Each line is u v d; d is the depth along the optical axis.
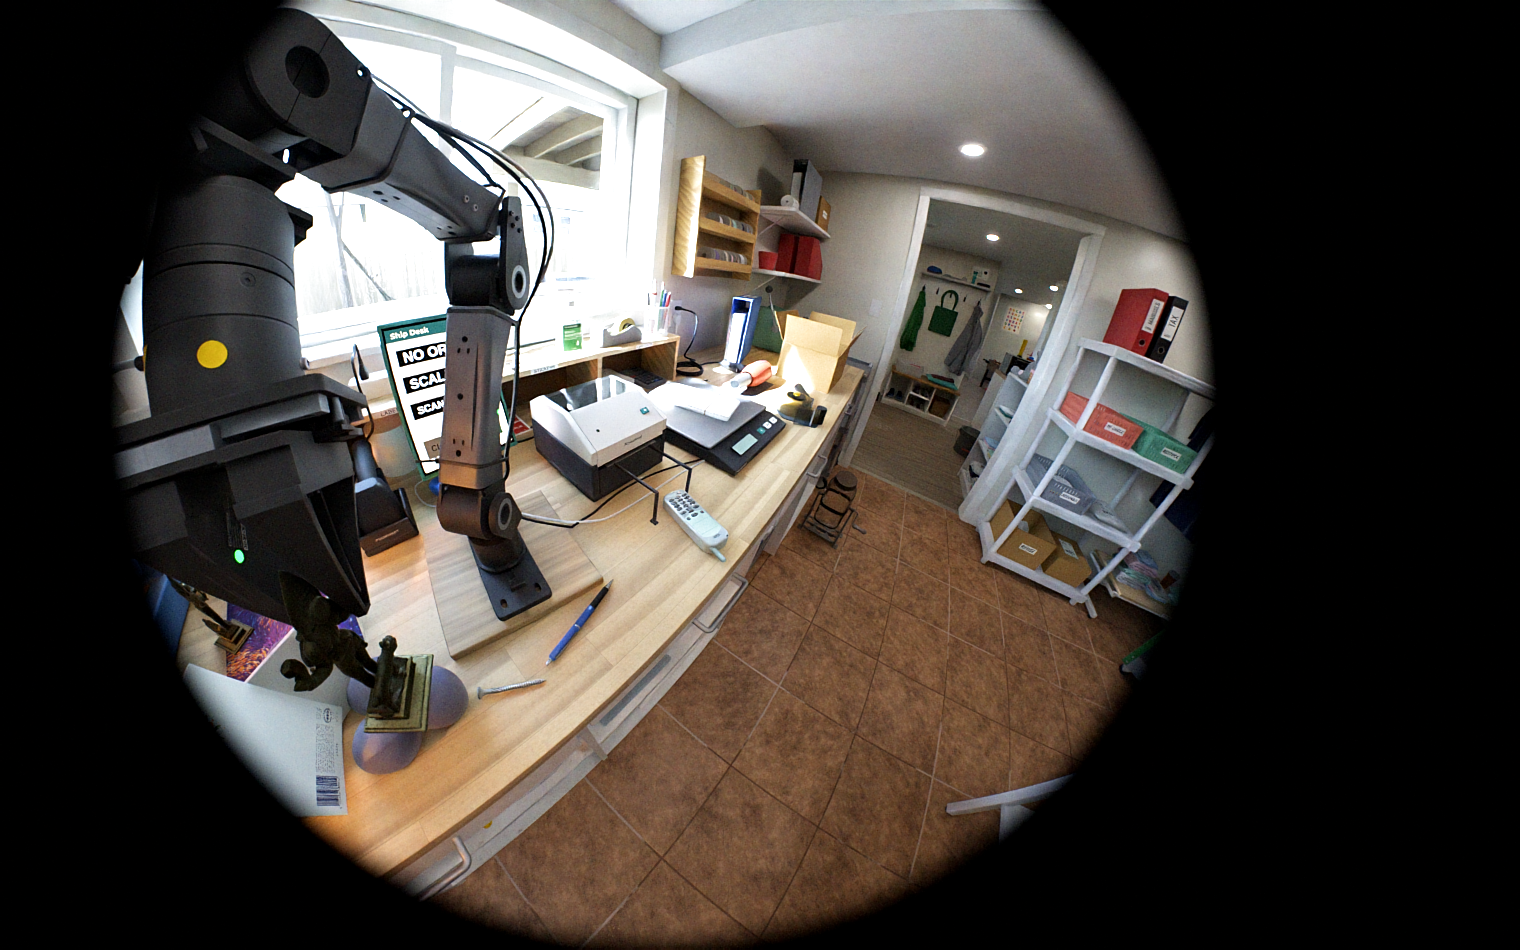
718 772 0.614
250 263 0.061
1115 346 0.668
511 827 0.390
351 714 0.165
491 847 0.336
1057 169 0.631
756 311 1.353
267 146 0.067
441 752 0.167
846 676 0.870
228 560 0.051
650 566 0.414
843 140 1.171
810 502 1.817
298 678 0.058
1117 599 0.804
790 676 0.895
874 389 1.890
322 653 0.074
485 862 0.324
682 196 1.001
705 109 0.924
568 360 0.707
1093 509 0.866
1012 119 0.451
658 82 0.729
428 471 0.400
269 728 0.090
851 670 0.889
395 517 0.365
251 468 0.056
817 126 1.103
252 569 0.061
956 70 0.396
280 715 0.104
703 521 0.473
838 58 0.516
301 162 0.095
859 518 1.684
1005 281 3.209
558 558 0.392
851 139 1.137
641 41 0.628
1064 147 0.507
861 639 1.003
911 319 3.177
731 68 0.664
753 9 0.480
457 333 0.279
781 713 0.774
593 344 0.836
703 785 0.580
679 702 0.819
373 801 0.110
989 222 1.500
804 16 0.426
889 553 1.423
